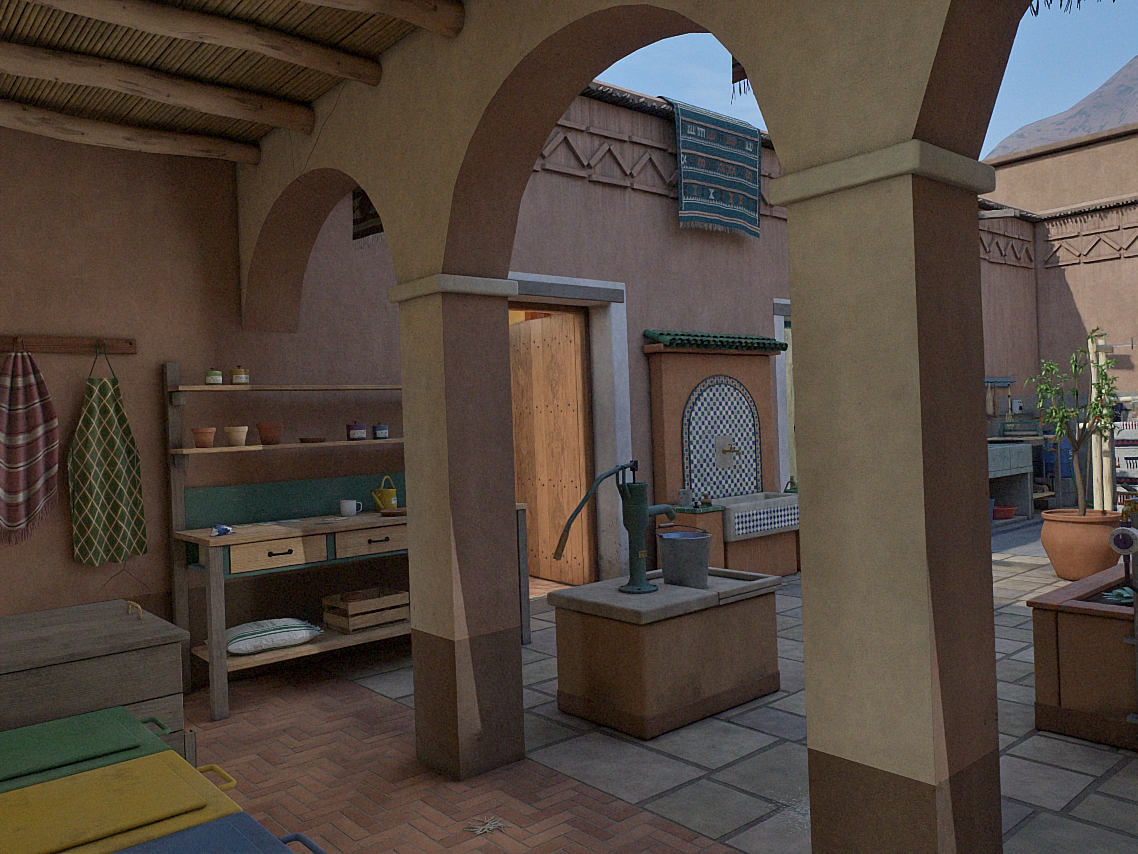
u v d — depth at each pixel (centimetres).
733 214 696.9
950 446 184.7
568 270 602.4
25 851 134.4
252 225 440.8
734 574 414.2
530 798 294.7
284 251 449.8
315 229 447.7
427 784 309.3
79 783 160.1
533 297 588.2
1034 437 962.9
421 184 318.5
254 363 459.4
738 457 694.5
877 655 185.7
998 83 190.6
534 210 584.4
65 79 322.3
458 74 298.2
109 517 407.5
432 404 317.0
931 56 173.3
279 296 461.5
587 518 646.6
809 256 195.6
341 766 328.9
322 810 291.3
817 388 194.9
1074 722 328.6
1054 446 1007.0
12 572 386.7
